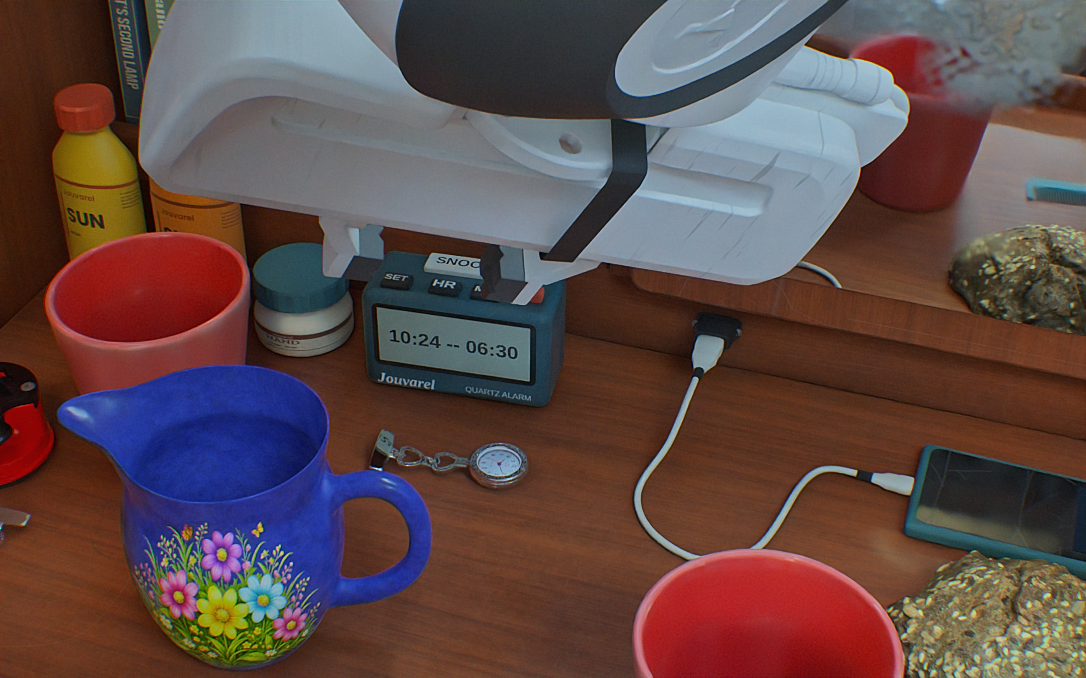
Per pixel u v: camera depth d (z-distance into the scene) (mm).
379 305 819
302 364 874
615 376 870
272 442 698
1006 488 779
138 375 738
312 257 885
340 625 704
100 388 750
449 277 830
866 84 395
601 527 764
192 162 379
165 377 659
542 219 418
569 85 214
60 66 909
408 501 643
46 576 725
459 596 721
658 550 750
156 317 830
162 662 681
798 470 803
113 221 892
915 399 854
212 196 396
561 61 208
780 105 400
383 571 679
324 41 346
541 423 833
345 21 351
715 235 432
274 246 947
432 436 822
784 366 871
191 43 354
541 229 422
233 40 342
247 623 634
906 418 842
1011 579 680
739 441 823
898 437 828
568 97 218
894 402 854
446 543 752
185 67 354
